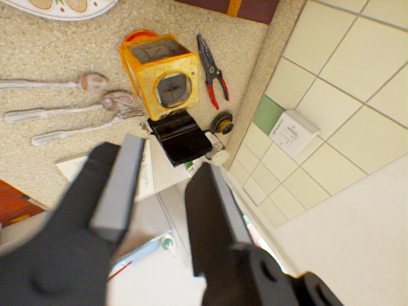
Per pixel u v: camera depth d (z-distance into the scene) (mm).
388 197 319
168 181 663
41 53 216
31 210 1516
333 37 300
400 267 343
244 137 607
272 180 562
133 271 1449
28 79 227
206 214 57
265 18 297
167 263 1523
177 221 1766
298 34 345
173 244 1626
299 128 374
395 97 262
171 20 270
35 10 169
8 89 223
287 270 648
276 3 287
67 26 211
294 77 382
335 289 506
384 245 354
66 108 278
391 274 362
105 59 259
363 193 353
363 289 429
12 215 1442
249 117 538
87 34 227
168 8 256
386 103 273
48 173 346
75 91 267
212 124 545
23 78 224
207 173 67
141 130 400
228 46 364
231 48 372
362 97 295
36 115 257
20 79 223
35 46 209
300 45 349
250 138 581
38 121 269
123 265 1273
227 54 378
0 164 284
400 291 358
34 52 212
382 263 369
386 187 317
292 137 387
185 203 74
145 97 221
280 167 512
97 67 260
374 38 259
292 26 345
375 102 283
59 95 259
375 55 265
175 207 1856
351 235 406
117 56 264
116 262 1177
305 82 366
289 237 601
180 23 280
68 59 235
